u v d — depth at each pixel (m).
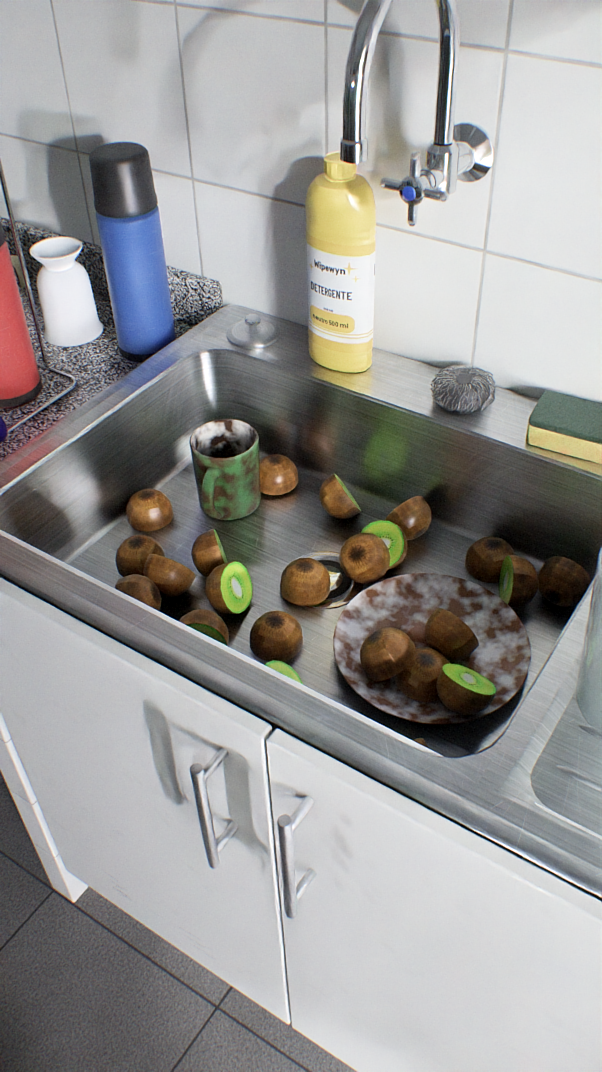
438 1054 0.984
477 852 0.697
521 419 1.018
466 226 0.974
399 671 0.882
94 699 0.935
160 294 1.148
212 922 1.147
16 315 1.067
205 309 1.237
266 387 1.138
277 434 1.168
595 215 0.889
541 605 0.991
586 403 0.982
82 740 1.025
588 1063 0.797
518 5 0.814
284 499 1.130
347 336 1.059
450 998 0.878
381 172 0.993
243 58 1.004
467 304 1.030
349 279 1.010
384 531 1.021
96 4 1.070
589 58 0.807
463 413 1.022
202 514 1.113
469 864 0.709
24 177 1.318
